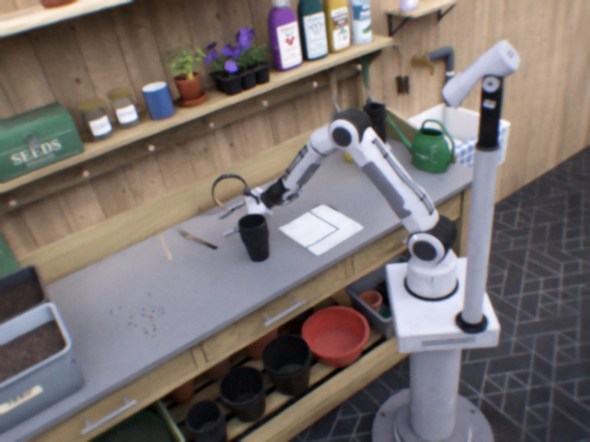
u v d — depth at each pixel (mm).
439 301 1481
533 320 2484
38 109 1517
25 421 1270
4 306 1477
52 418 1267
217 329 1460
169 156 1864
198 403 1875
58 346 1323
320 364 2175
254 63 1796
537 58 2916
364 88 2196
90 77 1595
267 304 1598
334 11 1857
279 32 1765
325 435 2146
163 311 1537
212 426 1902
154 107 1610
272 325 1653
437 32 2373
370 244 1767
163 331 1466
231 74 1740
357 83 2203
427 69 2438
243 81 1722
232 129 1967
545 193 3336
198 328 1455
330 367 2154
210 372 2142
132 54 1637
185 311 1522
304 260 1639
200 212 1961
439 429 1856
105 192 1782
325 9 1865
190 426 1834
